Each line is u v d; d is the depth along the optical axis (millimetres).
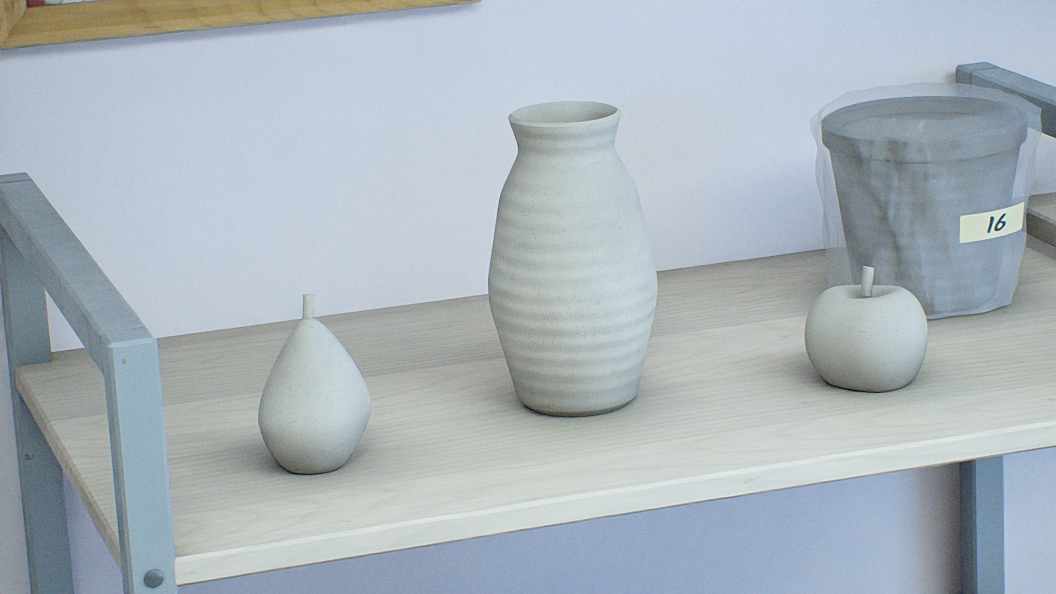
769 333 1867
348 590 2024
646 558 2092
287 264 1953
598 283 1680
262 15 1885
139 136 1899
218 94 1909
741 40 2019
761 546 2120
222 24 1878
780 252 2068
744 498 2106
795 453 1637
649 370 1802
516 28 1964
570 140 1674
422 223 1976
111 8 1858
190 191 1919
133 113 1895
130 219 1911
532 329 1691
